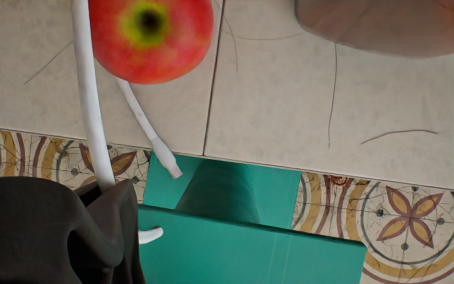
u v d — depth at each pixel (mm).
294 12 252
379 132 258
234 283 327
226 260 326
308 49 254
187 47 201
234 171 825
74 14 137
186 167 1058
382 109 256
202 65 255
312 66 255
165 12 194
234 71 256
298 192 1073
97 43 196
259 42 254
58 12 254
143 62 199
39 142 1071
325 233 1081
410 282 1089
